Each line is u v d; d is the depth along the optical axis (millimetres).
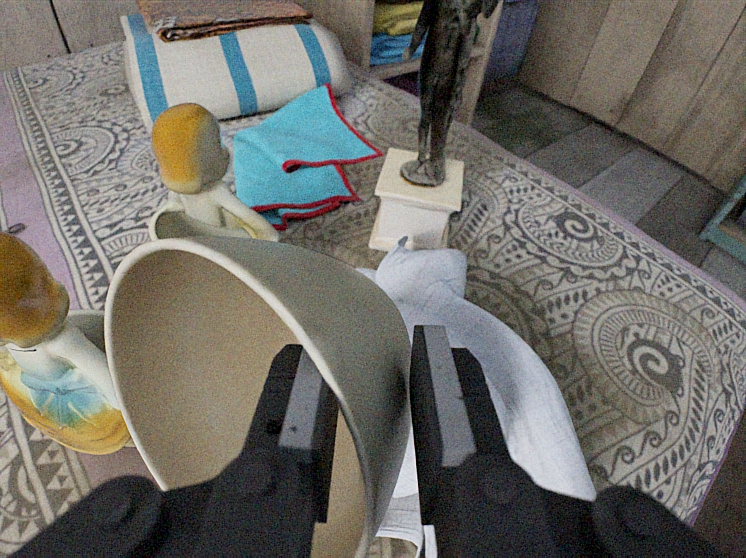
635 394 328
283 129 545
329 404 73
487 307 381
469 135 607
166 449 132
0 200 428
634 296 404
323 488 65
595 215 494
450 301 279
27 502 238
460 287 303
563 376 335
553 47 1874
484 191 505
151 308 124
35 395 203
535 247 442
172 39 519
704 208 1502
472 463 57
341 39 884
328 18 883
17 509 234
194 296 134
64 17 739
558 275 412
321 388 72
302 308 77
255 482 52
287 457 57
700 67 1437
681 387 335
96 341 264
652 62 1569
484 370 294
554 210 491
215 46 537
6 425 267
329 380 72
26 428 268
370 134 573
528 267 416
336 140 545
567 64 1863
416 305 281
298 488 53
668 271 433
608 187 1521
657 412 317
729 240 1310
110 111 577
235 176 469
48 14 716
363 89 676
